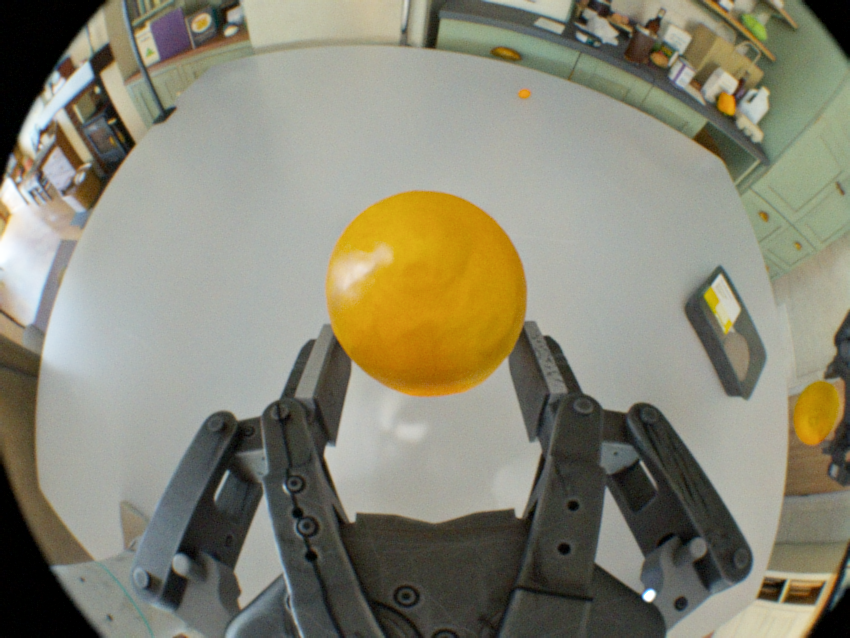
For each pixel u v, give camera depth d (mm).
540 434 89
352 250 71
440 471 329
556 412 81
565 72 777
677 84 678
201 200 396
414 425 342
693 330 440
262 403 322
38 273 872
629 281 447
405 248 63
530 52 733
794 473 1120
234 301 354
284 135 459
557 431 70
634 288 444
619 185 521
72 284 297
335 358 97
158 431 278
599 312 420
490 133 513
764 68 561
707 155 682
